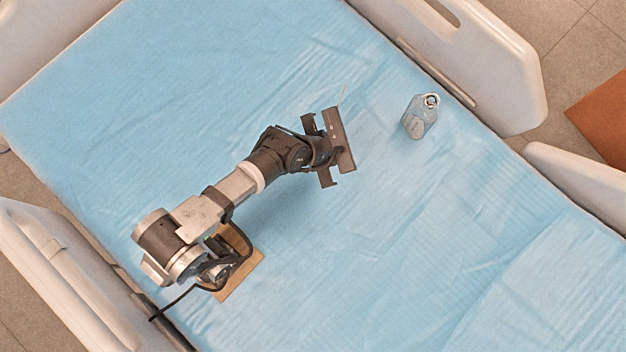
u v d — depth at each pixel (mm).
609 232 1089
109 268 1147
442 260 1093
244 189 731
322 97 1173
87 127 1149
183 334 1086
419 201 1122
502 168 1142
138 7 1216
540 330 1032
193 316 1064
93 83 1172
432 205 1121
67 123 1152
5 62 1145
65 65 1181
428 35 1140
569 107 1830
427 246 1100
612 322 1014
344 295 1075
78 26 1240
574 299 1043
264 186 757
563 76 1863
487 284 1086
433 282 1083
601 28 1908
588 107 1701
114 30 1202
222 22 1208
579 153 1800
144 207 1112
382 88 1177
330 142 883
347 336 1059
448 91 1241
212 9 1215
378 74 1188
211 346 1052
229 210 706
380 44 1206
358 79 1185
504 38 964
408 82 1184
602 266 1060
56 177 1126
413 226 1109
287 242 1098
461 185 1128
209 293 1074
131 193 1119
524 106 1065
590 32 1903
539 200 1124
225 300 1071
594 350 1000
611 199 1078
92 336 838
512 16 1914
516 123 1138
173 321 1075
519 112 1096
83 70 1178
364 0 1240
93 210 1111
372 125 1158
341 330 1060
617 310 1021
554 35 1899
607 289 1040
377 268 1087
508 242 1102
